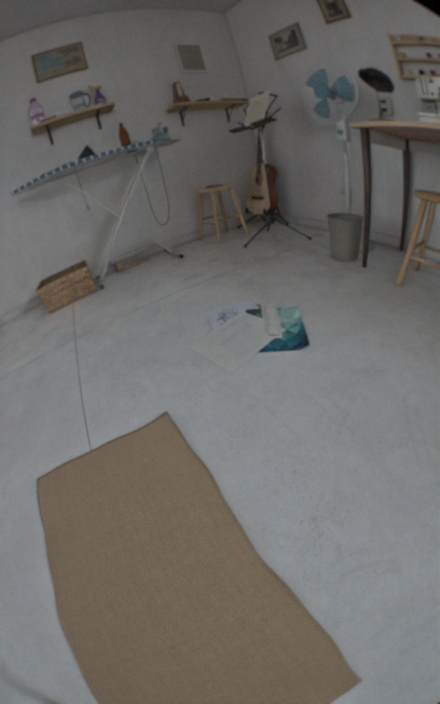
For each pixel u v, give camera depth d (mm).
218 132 1734
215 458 569
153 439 637
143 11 767
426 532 310
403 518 351
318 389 655
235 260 1547
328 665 189
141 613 322
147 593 353
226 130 1747
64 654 242
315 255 1398
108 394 818
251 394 696
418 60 390
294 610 286
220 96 1532
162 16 855
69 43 784
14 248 1537
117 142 1476
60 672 205
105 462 605
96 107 1142
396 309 846
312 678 177
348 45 639
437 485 368
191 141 1700
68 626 292
